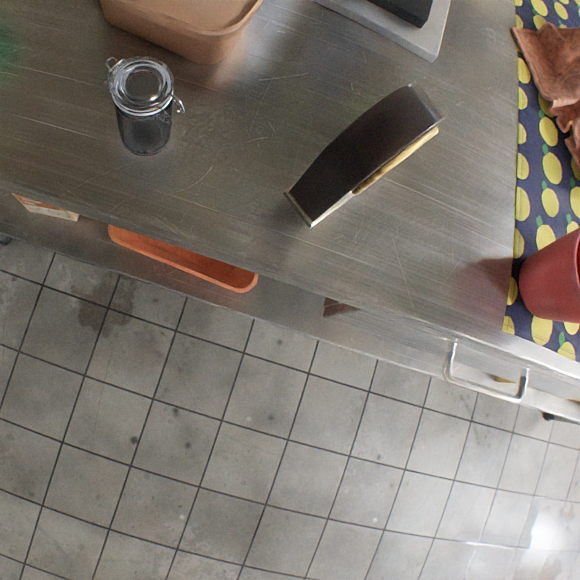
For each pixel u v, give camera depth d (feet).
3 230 3.330
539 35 1.581
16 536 3.542
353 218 1.369
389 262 1.354
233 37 1.307
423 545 3.746
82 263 3.988
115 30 1.427
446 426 3.959
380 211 1.380
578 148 1.454
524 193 1.439
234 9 1.241
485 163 1.447
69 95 1.375
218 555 3.637
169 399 3.845
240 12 1.241
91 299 3.941
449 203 1.406
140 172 1.346
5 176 1.317
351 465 3.846
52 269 3.960
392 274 1.348
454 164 1.433
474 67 1.522
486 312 1.352
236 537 3.676
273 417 3.877
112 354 3.876
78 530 3.596
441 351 1.727
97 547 3.581
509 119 1.494
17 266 3.943
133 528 3.634
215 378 3.901
